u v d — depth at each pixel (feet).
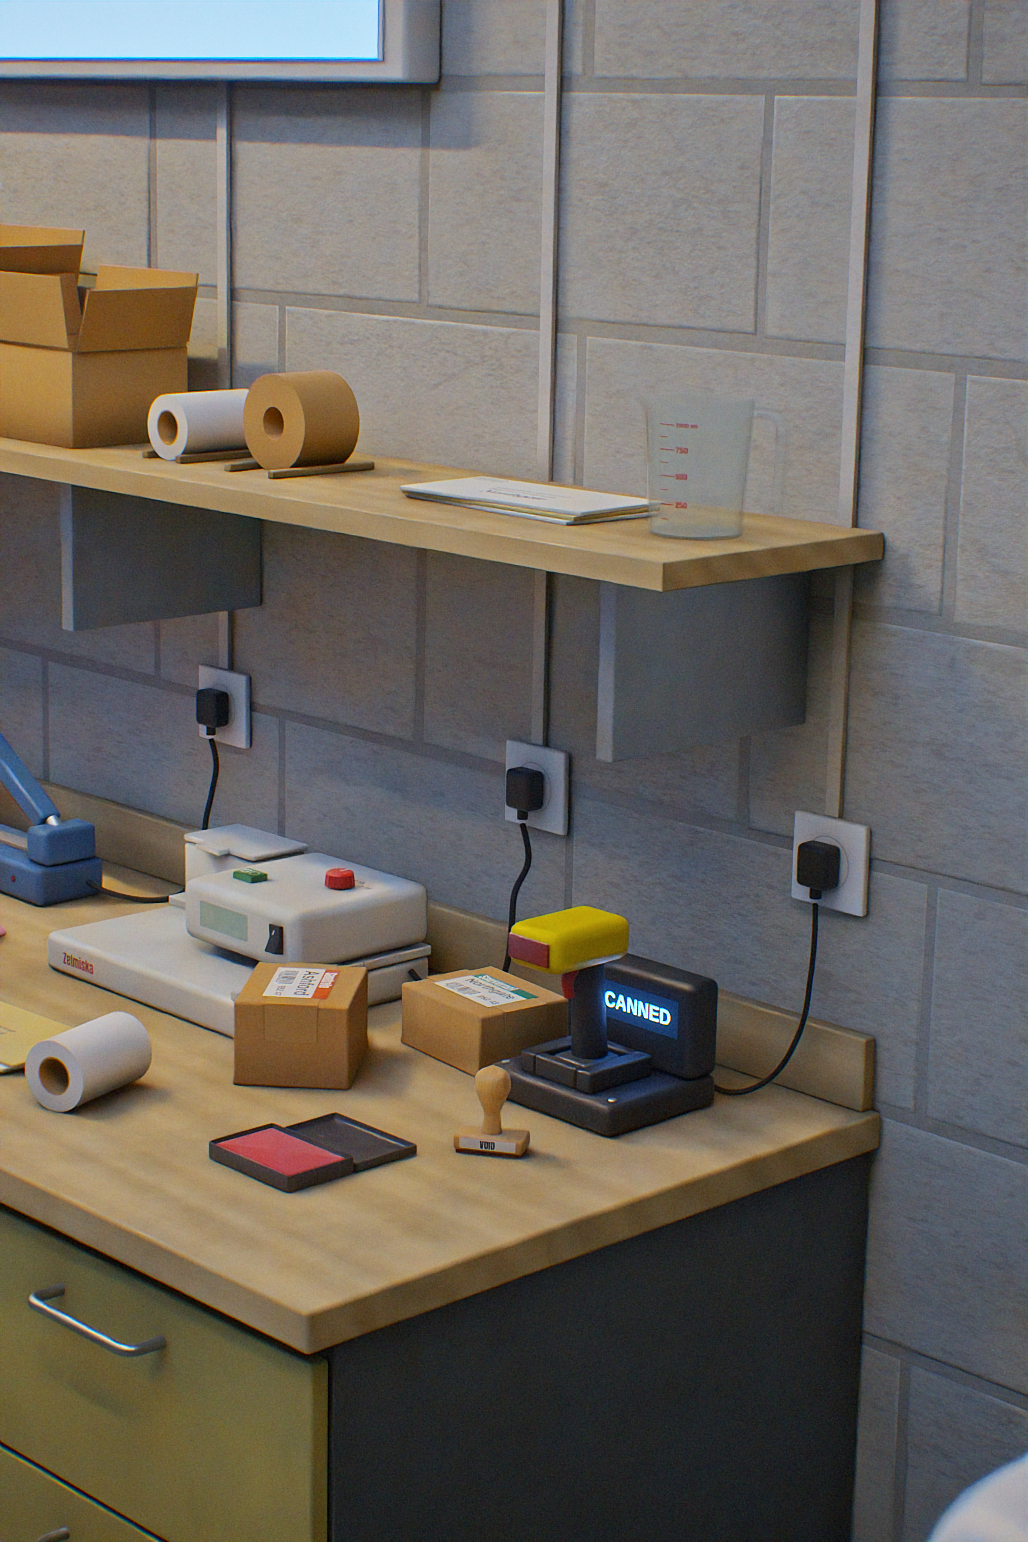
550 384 9.112
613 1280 7.903
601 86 8.812
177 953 9.565
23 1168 7.991
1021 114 7.710
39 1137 8.230
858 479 8.301
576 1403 7.887
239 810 10.650
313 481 9.091
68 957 9.705
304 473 9.202
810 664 8.528
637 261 8.801
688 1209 8.020
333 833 10.273
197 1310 7.502
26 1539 8.293
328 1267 7.355
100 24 10.276
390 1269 7.350
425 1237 7.561
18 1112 8.428
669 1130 8.381
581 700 9.257
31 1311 8.092
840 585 8.365
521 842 9.563
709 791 8.907
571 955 8.271
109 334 9.783
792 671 8.482
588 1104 8.337
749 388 8.552
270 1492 7.381
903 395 8.139
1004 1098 8.237
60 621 11.309
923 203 7.988
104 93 10.614
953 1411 8.545
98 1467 7.957
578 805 9.336
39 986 9.619
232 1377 7.430
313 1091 8.654
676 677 8.134
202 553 10.137
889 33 7.991
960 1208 8.413
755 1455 8.491
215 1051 8.999
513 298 9.215
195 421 9.479
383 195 9.595
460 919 9.732
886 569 8.274
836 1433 8.753
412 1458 7.474
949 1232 8.456
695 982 8.469
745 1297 8.323
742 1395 8.396
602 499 8.509
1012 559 7.946
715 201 8.539
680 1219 8.013
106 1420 7.893
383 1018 9.353
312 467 9.227
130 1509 7.871
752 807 8.779
